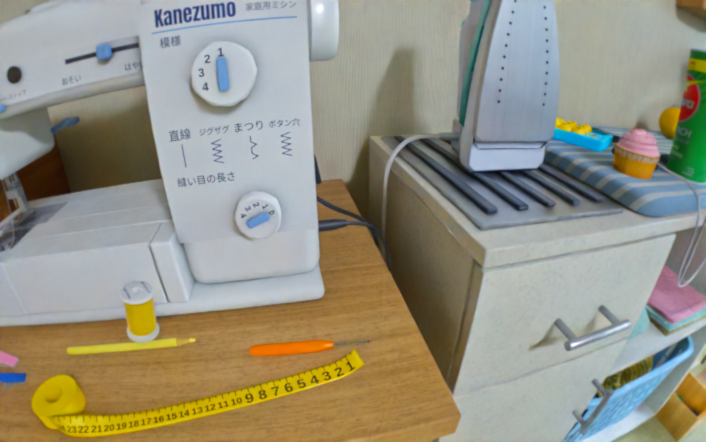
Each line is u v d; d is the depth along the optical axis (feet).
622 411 2.348
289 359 0.891
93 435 0.631
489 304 0.990
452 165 1.444
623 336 1.335
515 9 0.981
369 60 1.840
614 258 1.040
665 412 2.543
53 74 0.717
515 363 1.184
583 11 1.868
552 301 1.059
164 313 0.978
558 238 0.936
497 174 1.353
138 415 0.703
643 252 1.074
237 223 0.902
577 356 1.317
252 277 1.042
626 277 1.115
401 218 1.580
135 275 0.897
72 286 0.867
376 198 1.988
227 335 0.964
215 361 0.877
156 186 1.258
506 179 1.303
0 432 0.577
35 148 0.939
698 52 0.969
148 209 1.068
